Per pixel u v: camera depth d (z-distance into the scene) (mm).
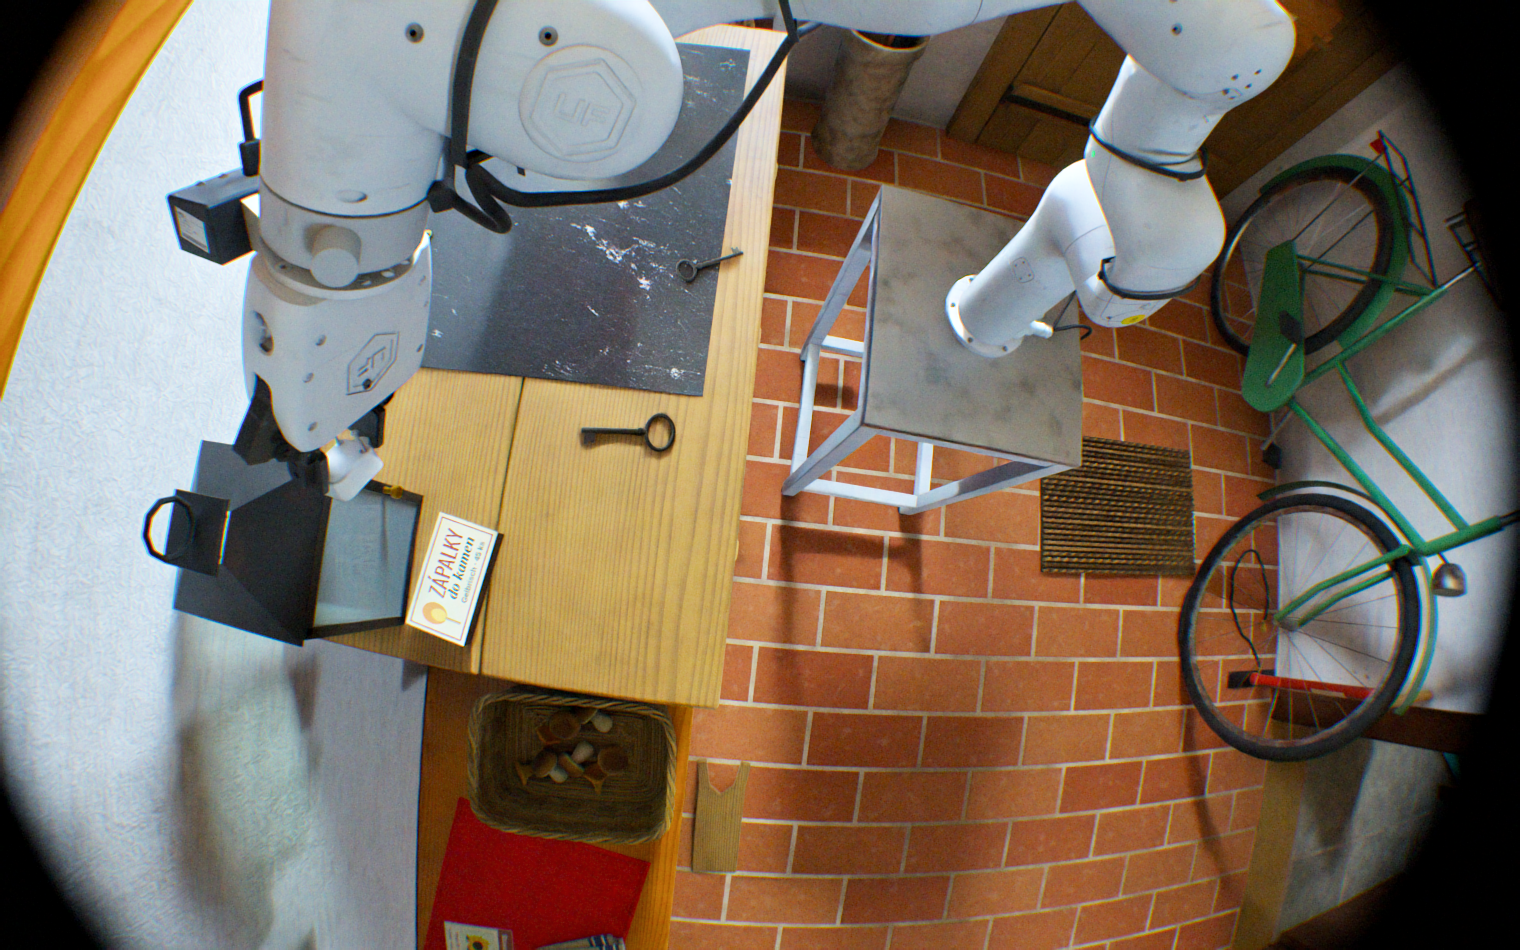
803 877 1247
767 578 1383
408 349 293
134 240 276
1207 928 1235
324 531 360
